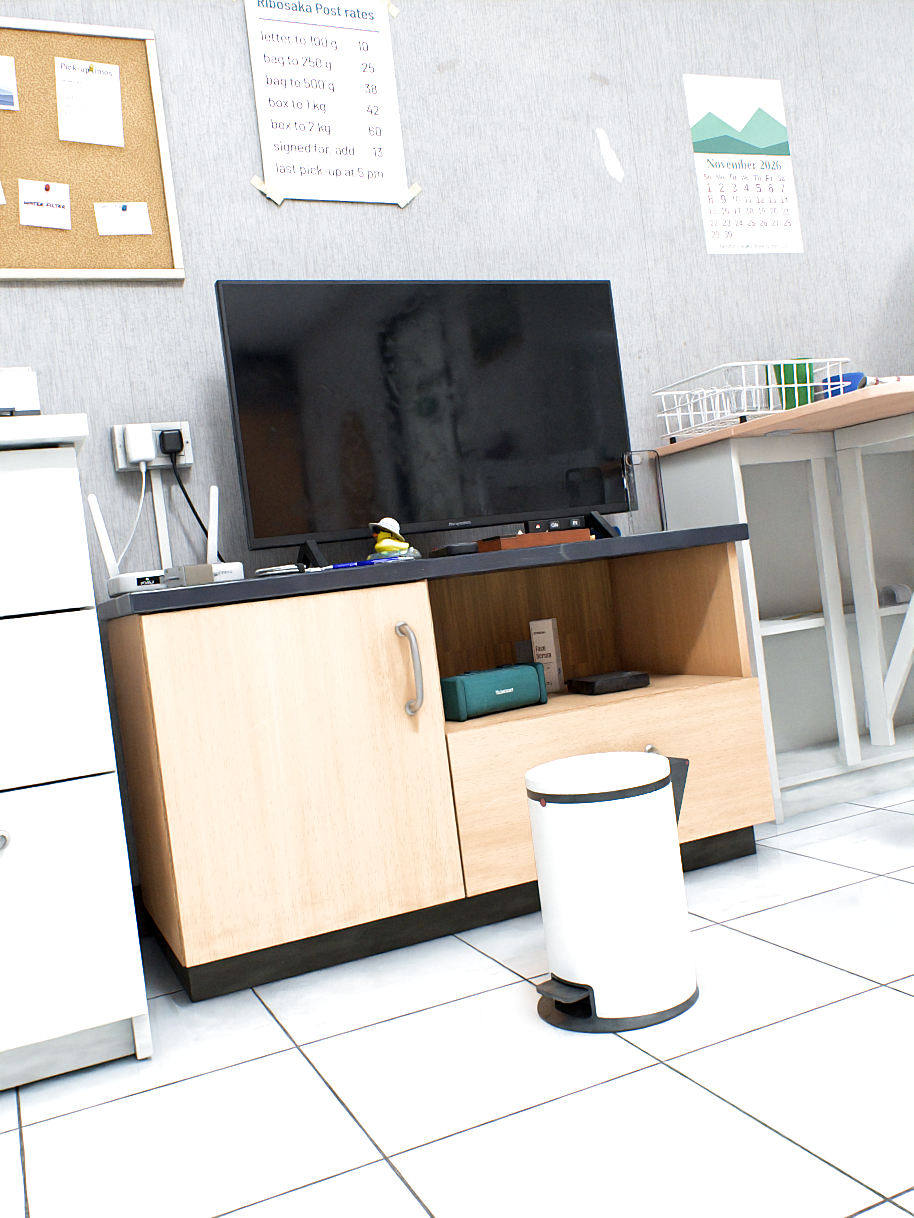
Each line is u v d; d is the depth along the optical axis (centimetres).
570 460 193.4
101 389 179.1
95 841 123.3
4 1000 118.9
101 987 123.0
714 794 172.9
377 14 200.6
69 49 178.1
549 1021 123.0
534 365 191.3
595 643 210.2
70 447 123.9
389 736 151.4
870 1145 90.4
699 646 188.1
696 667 189.7
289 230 193.0
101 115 179.3
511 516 188.4
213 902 140.9
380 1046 122.7
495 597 202.0
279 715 145.3
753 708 176.6
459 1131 101.3
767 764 177.3
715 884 167.5
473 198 207.8
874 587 202.8
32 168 175.1
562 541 176.5
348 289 178.0
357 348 178.2
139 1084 120.7
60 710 122.4
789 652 230.4
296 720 146.2
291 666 146.2
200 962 140.0
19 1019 119.4
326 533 174.9
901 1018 113.3
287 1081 116.7
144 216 181.7
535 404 191.1
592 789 119.7
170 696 139.7
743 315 232.5
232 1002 142.6
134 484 180.6
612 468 196.9
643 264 222.8
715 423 205.7
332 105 196.4
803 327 239.0
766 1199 84.7
